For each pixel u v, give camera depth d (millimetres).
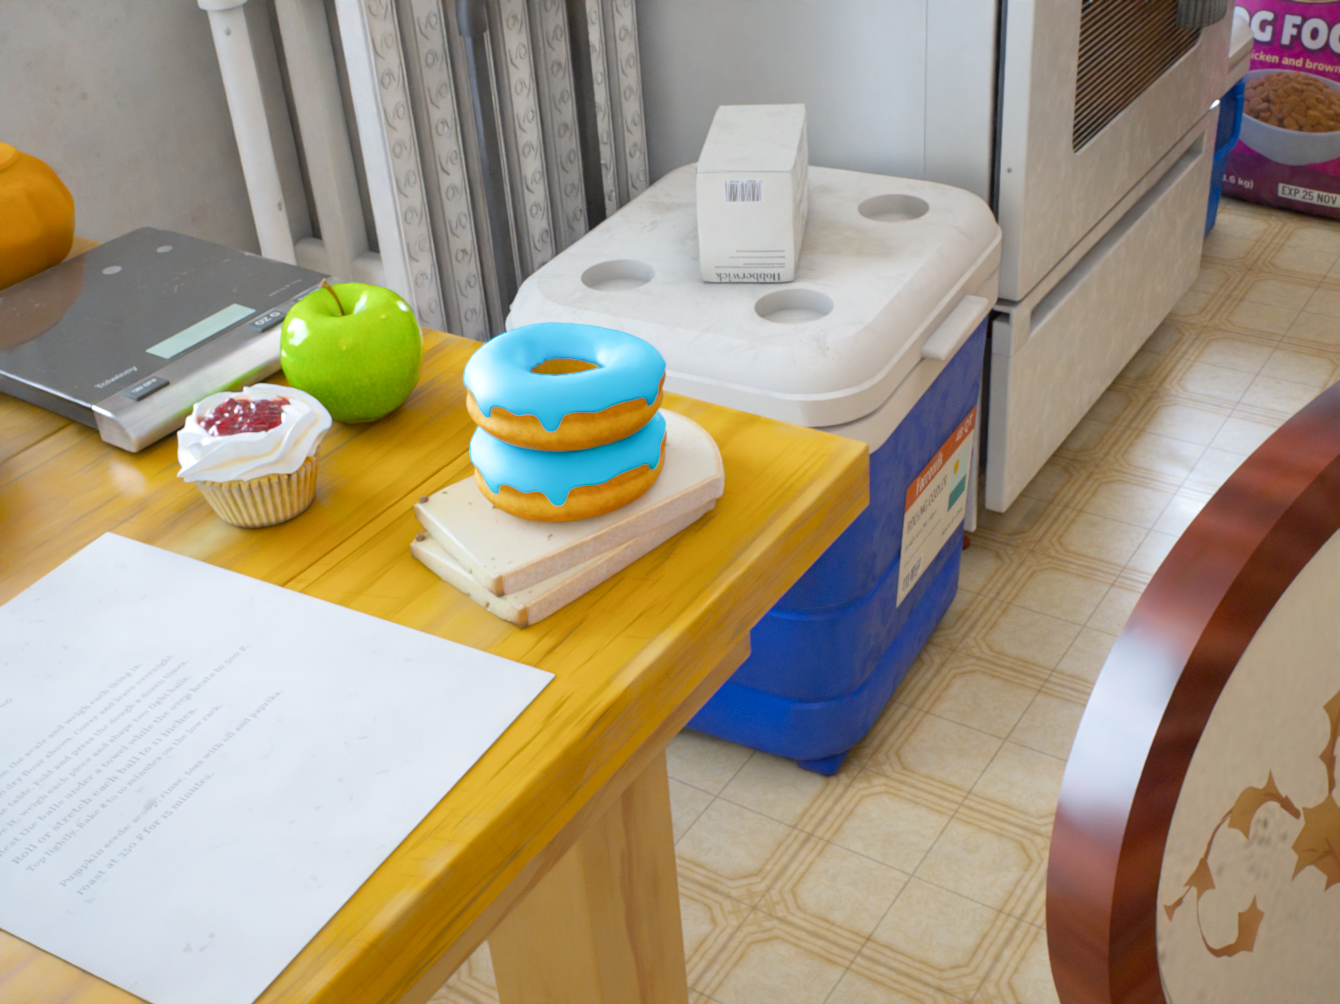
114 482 880
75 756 688
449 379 951
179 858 631
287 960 584
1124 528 2110
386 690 709
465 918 639
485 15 1578
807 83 1848
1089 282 2055
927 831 1680
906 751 1784
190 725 699
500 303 1738
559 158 1845
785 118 1624
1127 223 2167
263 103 1686
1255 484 437
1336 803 467
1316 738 456
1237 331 2536
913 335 1533
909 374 1545
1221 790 435
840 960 1546
